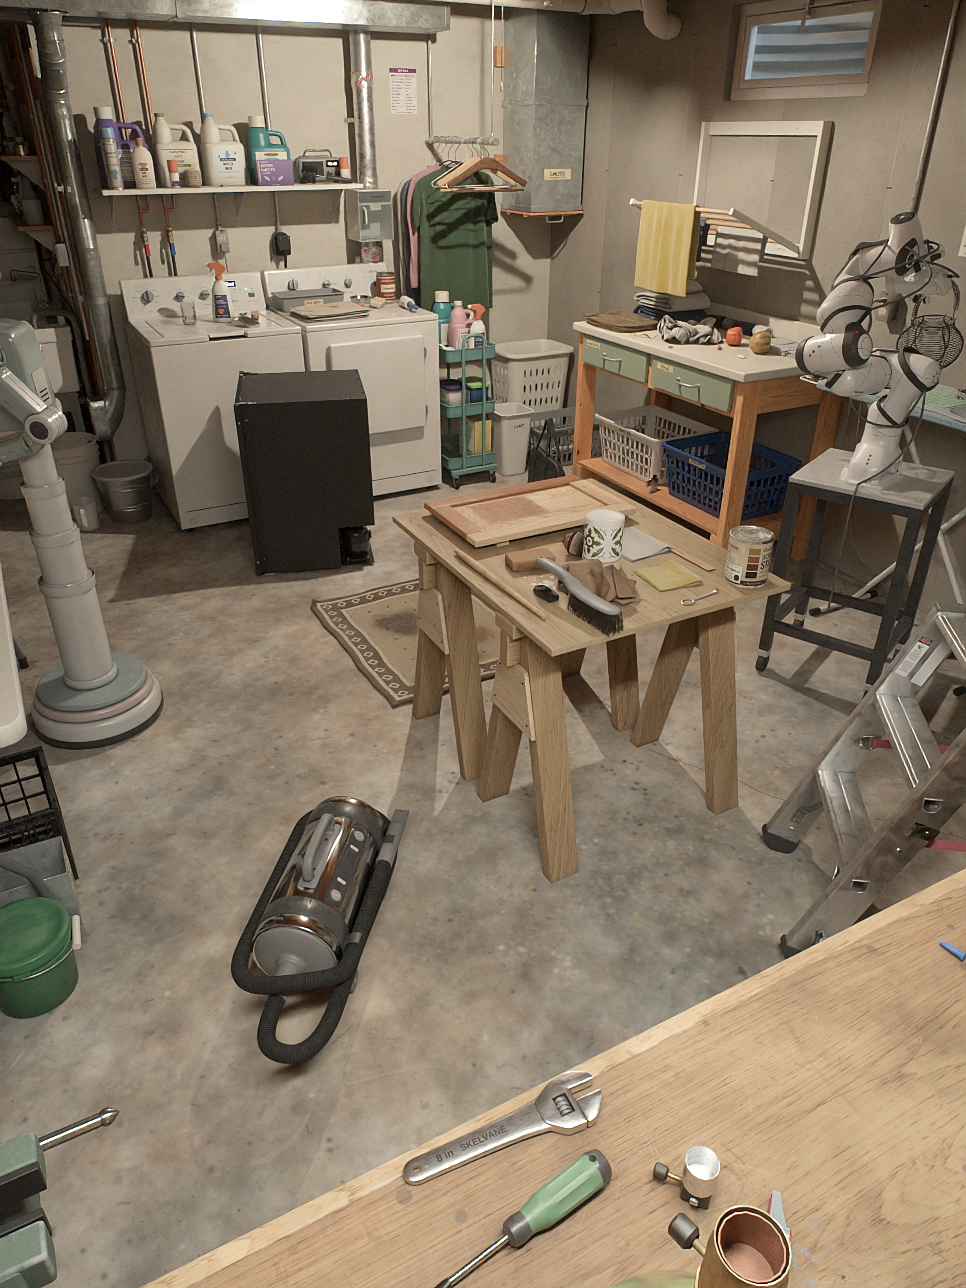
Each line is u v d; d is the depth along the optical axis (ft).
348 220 15.556
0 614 6.764
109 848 8.048
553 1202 2.471
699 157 13.452
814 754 9.266
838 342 8.193
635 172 15.007
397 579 12.863
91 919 7.325
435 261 15.517
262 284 15.191
